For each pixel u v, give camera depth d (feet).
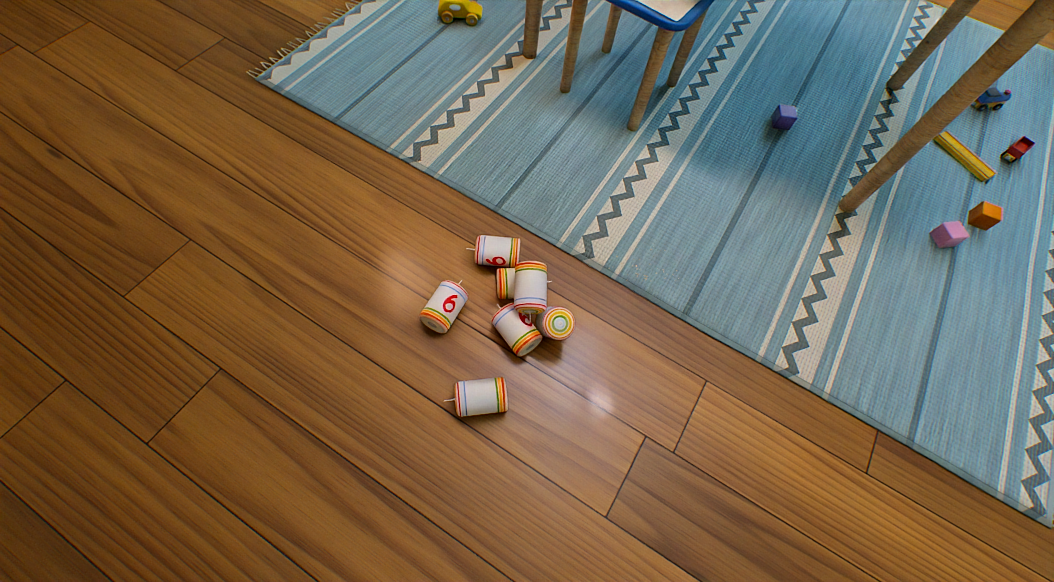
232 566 2.364
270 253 3.152
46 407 2.635
